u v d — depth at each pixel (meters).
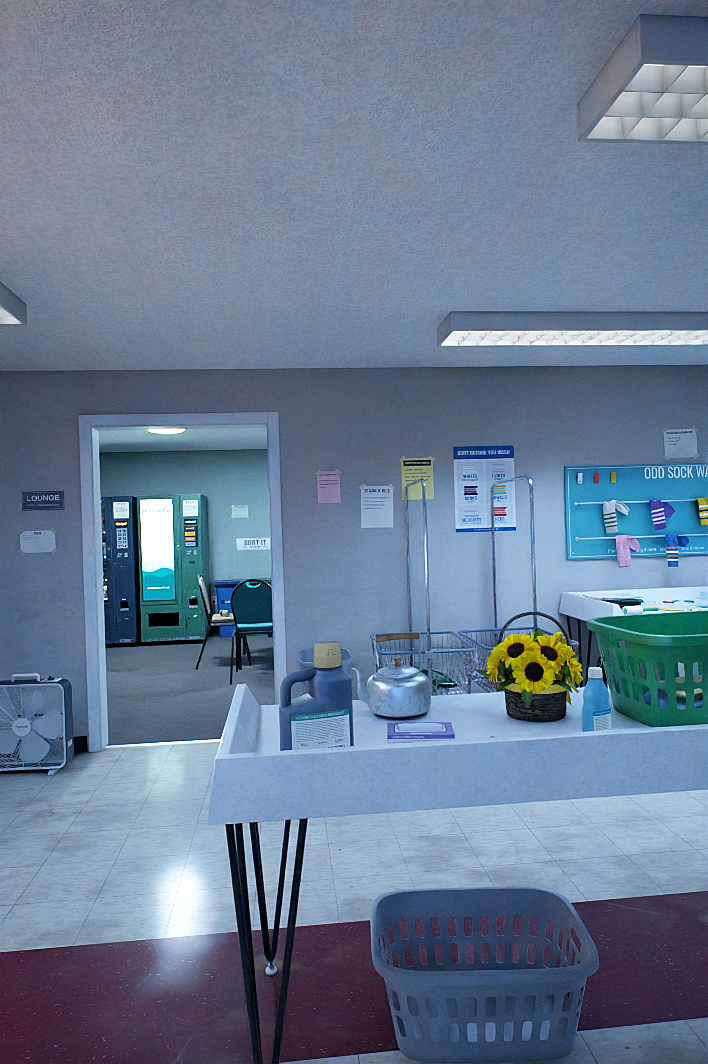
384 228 2.430
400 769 1.561
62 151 1.874
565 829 3.110
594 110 1.637
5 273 2.738
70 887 2.737
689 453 4.813
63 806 3.549
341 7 1.383
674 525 4.785
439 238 2.531
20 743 4.150
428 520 4.637
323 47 1.498
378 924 2.010
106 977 2.178
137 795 3.666
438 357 4.374
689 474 4.796
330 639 4.573
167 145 1.861
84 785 3.834
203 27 1.426
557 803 3.396
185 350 4.008
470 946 2.279
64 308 3.189
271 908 2.542
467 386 4.664
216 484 9.188
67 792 3.739
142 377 4.458
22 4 1.349
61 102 1.660
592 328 3.492
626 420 4.771
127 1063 1.824
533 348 4.218
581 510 4.721
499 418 4.685
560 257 2.753
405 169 2.027
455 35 1.473
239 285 2.958
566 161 2.010
